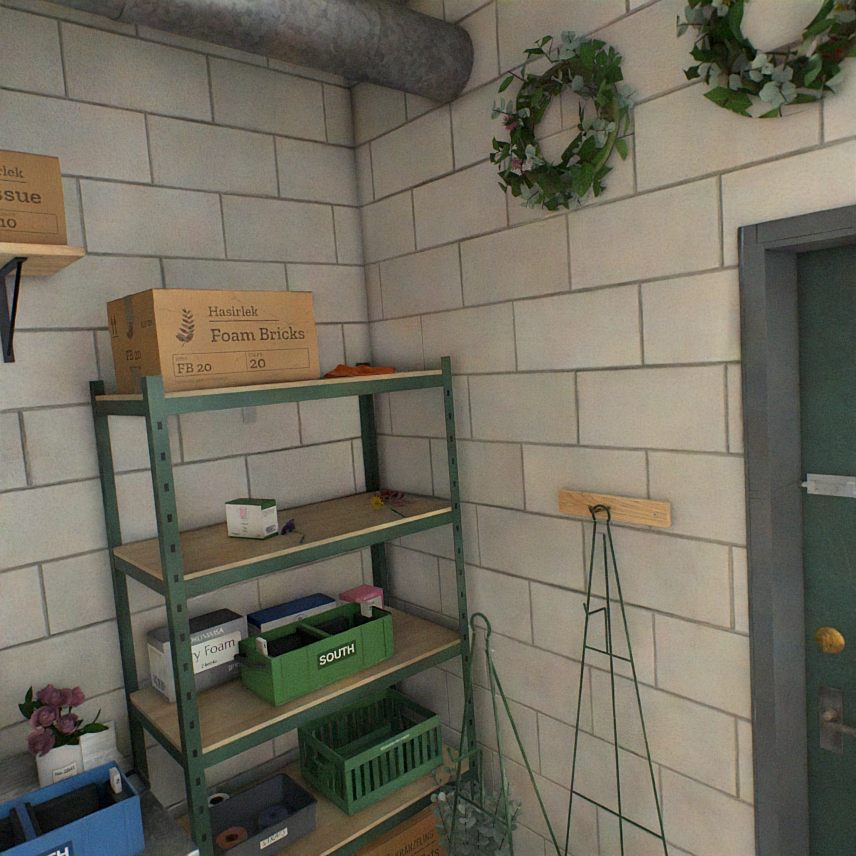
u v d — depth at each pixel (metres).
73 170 1.830
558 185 1.734
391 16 1.755
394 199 2.273
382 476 2.501
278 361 1.811
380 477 2.511
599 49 1.550
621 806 1.850
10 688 1.766
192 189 2.038
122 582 1.934
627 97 1.590
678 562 1.638
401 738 2.113
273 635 2.008
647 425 1.659
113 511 1.913
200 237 2.057
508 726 2.149
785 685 1.519
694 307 1.536
